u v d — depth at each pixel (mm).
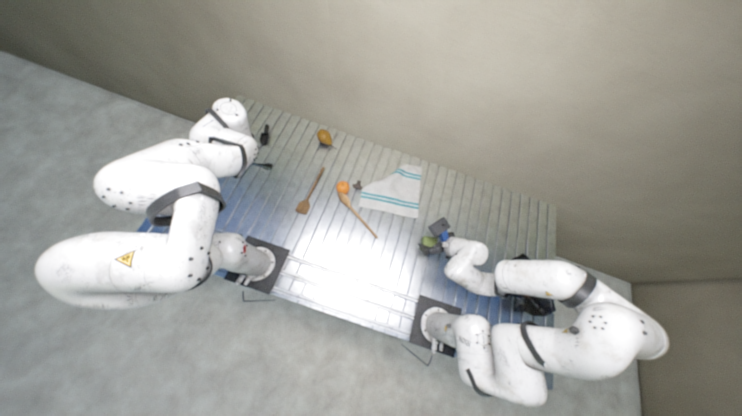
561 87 794
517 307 916
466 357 578
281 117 1134
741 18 545
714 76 647
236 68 1218
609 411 1588
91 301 317
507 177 1278
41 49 1699
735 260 1275
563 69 746
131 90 1799
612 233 1415
